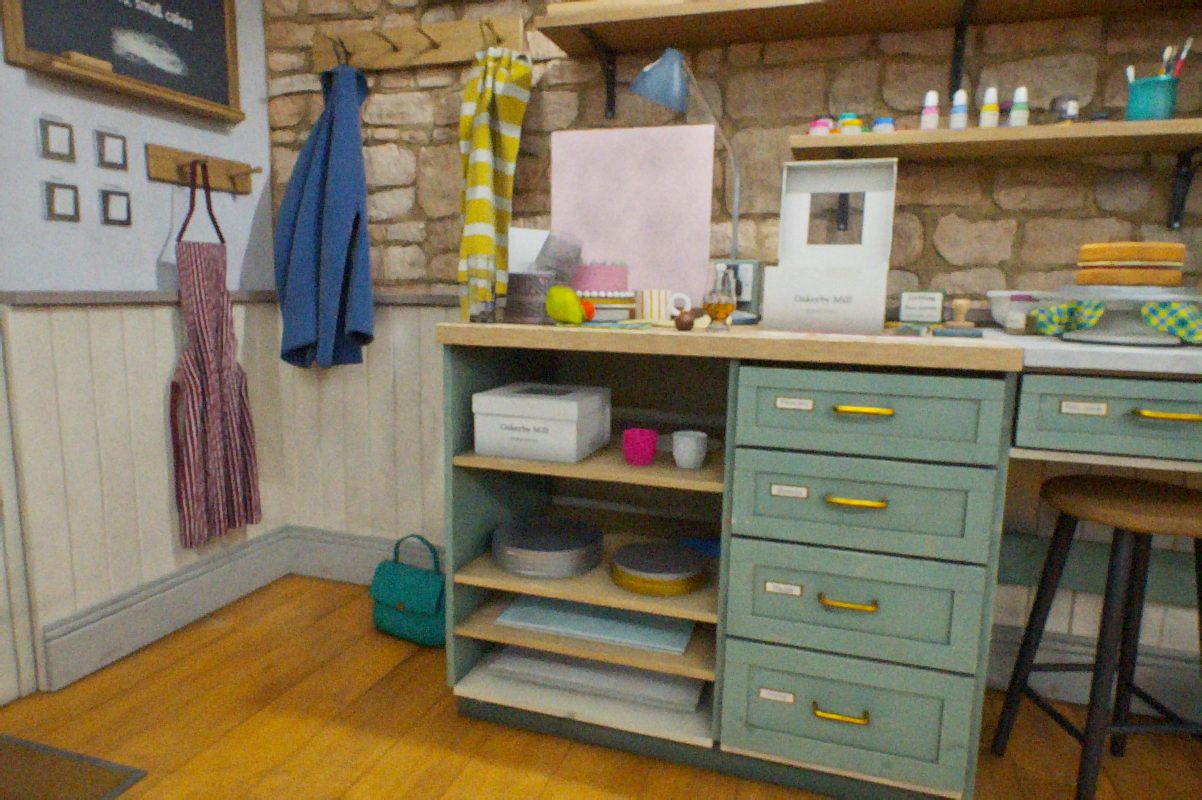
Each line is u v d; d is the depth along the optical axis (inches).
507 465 61.17
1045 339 54.88
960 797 53.39
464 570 65.06
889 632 52.86
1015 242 71.12
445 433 62.38
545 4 81.87
